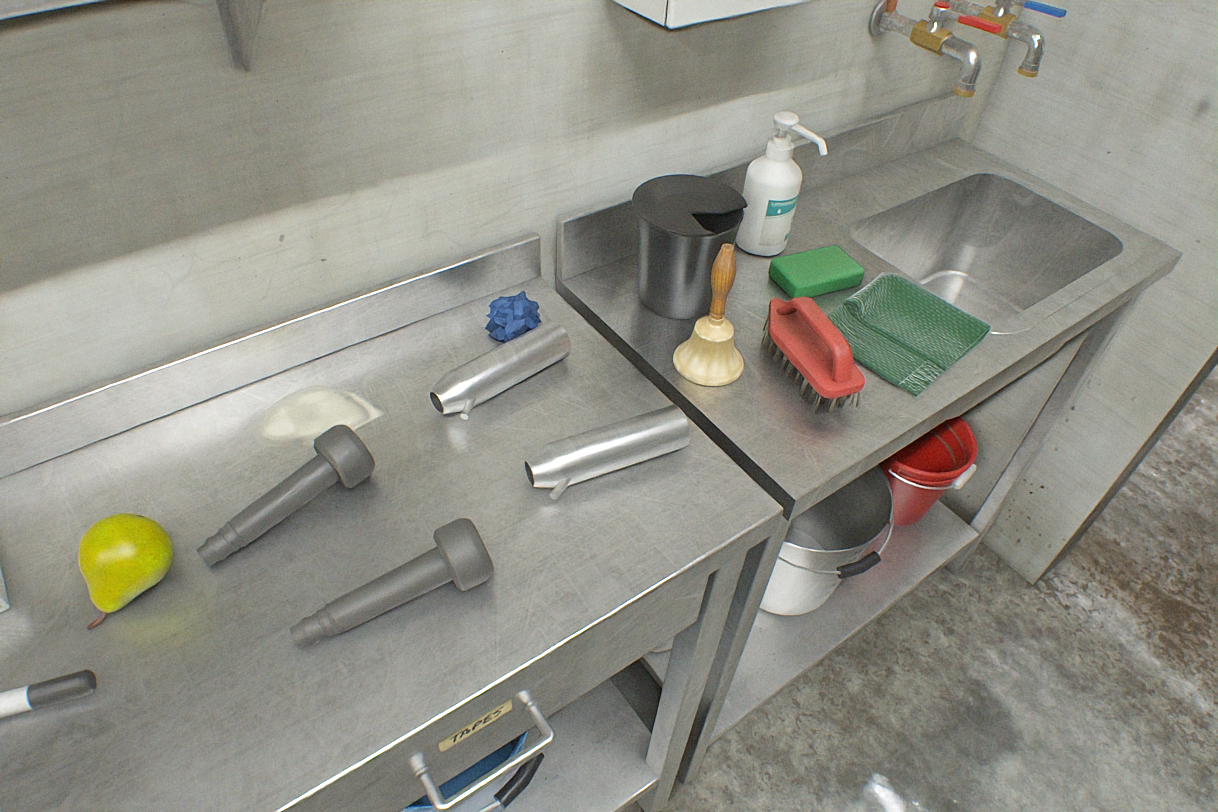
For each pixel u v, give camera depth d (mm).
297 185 734
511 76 799
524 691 681
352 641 616
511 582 663
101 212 642
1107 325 1245
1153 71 1154
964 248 1380
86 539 595
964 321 961
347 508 709
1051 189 1261
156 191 659
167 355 759
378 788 629
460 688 593
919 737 1481
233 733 558
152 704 569
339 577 657
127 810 514
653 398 831
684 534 707
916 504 1577
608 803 1169
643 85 908
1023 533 1708
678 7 723
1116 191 1272
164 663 593
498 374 796
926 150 1335
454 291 909
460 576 619
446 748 654
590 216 965
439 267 881
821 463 803
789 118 956
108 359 724
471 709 597
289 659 602
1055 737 1488
